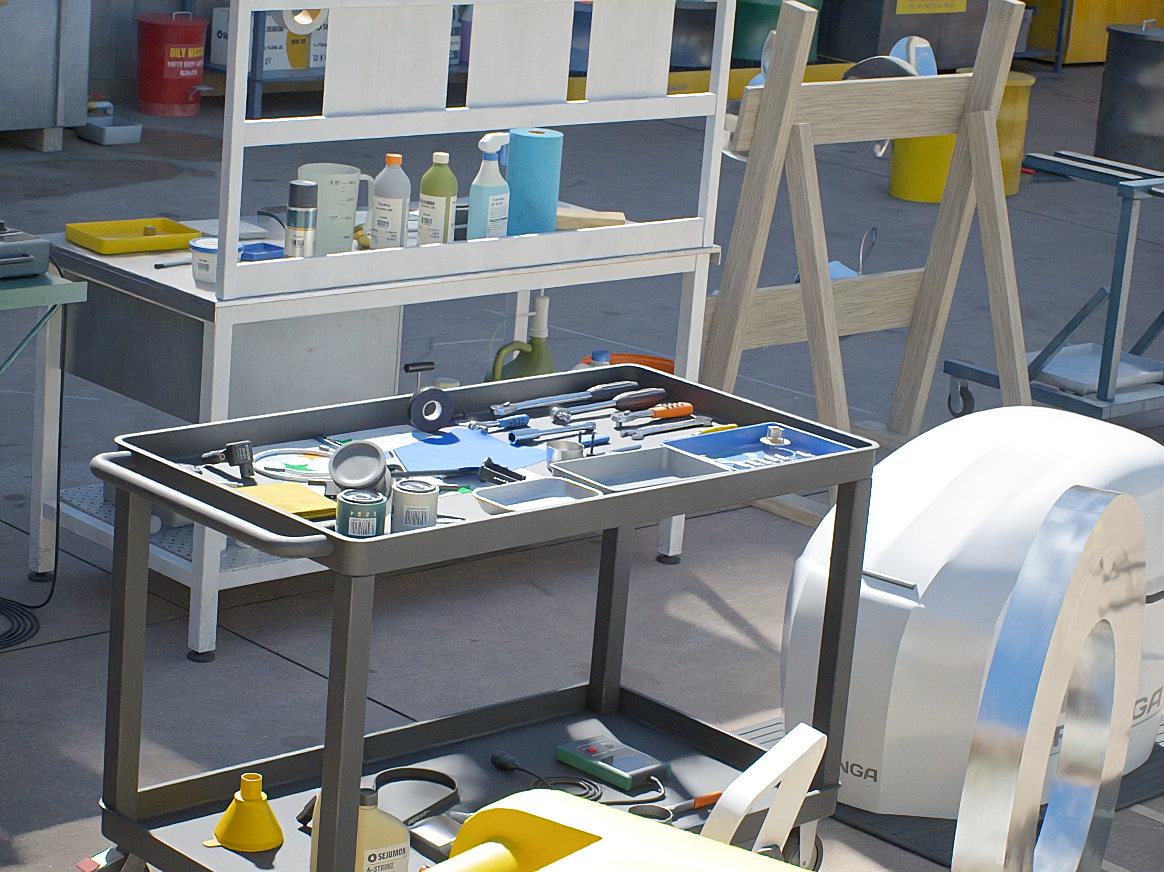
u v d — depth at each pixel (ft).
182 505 15.326
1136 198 28.218
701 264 23.746
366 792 15.712
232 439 16.845
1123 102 44.485
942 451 20.186
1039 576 15.261
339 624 15.046
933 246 27.955
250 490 15.964
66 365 22.173
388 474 15.481
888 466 20.281
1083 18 56.420
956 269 27.910
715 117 23.396
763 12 50.012
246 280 20.622
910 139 41.271
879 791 19.340
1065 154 29.750
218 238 20.459
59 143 39.692
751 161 25.718
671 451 17.140
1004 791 14.863
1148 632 20.238
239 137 20.254
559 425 17.990
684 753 18.785
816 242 25.521
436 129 21.461
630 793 18.064
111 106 40.681
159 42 42.746
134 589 16.434
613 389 18.596
